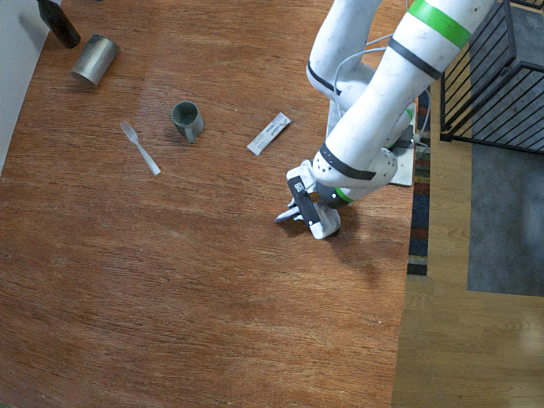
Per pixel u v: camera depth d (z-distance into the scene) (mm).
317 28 1336
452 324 1778
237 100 1275
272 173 1220
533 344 1746
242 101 1274
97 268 1156
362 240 1172
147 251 1168
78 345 1104
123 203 1201
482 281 1820
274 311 1128
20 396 1064
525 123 2006
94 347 1103
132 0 1372
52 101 1282
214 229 1182
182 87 1287
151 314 1126
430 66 705
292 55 1311
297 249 1167
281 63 1305
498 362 1732
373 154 824
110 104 1276
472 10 647
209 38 1329
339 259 1160
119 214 1193
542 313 1779
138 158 1233
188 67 1304
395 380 1725
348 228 1180
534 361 1726
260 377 1086
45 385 1074
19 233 1180
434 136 1989
